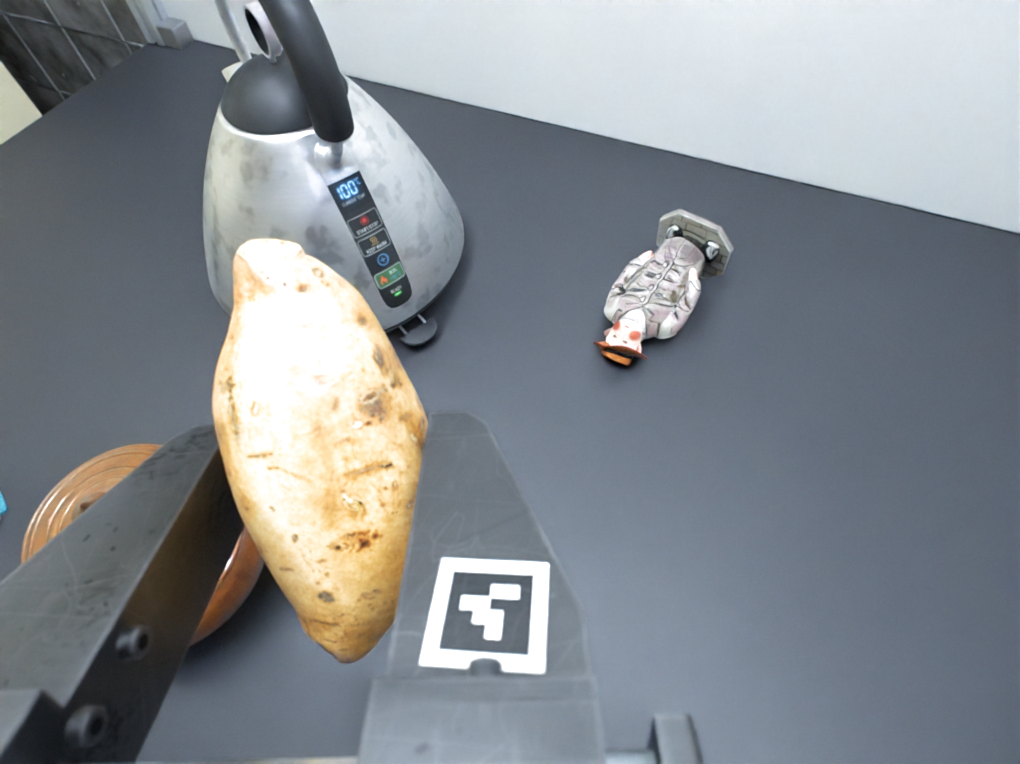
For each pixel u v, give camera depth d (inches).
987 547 14.98
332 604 5.58
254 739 13.14
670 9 20.08
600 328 19.31
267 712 13.43
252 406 4.99
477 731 3.15
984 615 14.09
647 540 15.36
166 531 4.83
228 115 15.00
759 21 19.25
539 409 17.67
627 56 21.97
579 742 3.07
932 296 19.62
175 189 23.99
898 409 17.28
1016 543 15.02
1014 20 16.58
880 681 13.39
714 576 14.80
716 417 17.33
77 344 19.62
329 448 5.08
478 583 4.19
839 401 17.50
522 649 3.77
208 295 20.67
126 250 22.08
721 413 17.39
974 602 14.26
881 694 13.25
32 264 21.81
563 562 15.11
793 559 14.97
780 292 19.93
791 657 13.72
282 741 13.10
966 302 19.44
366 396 5.27
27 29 41.72
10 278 21.44
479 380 18.32
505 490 4.92
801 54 19.50
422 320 18.92
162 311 20.32
